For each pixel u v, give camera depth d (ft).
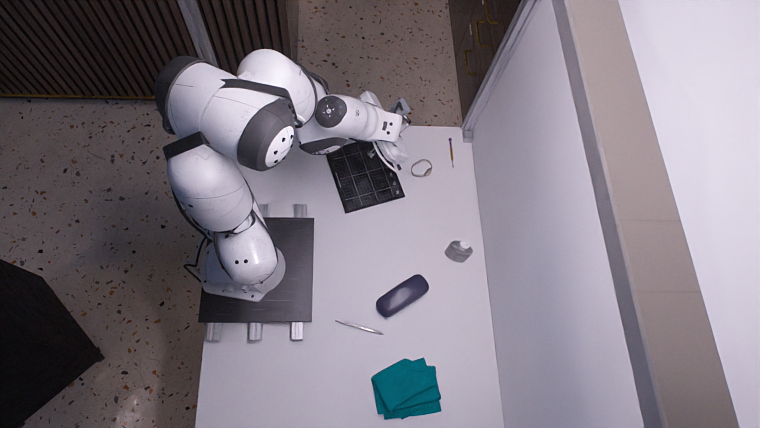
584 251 2.750
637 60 2.285
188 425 6.017
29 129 7.400
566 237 2.963
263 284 3.959
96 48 6.398
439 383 4.079
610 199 0.806
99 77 7.017
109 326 6.394
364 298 4.307
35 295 5.588
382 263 4.443
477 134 4.810
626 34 0.945
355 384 4.025
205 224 2.659
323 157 4.817
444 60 8.518
